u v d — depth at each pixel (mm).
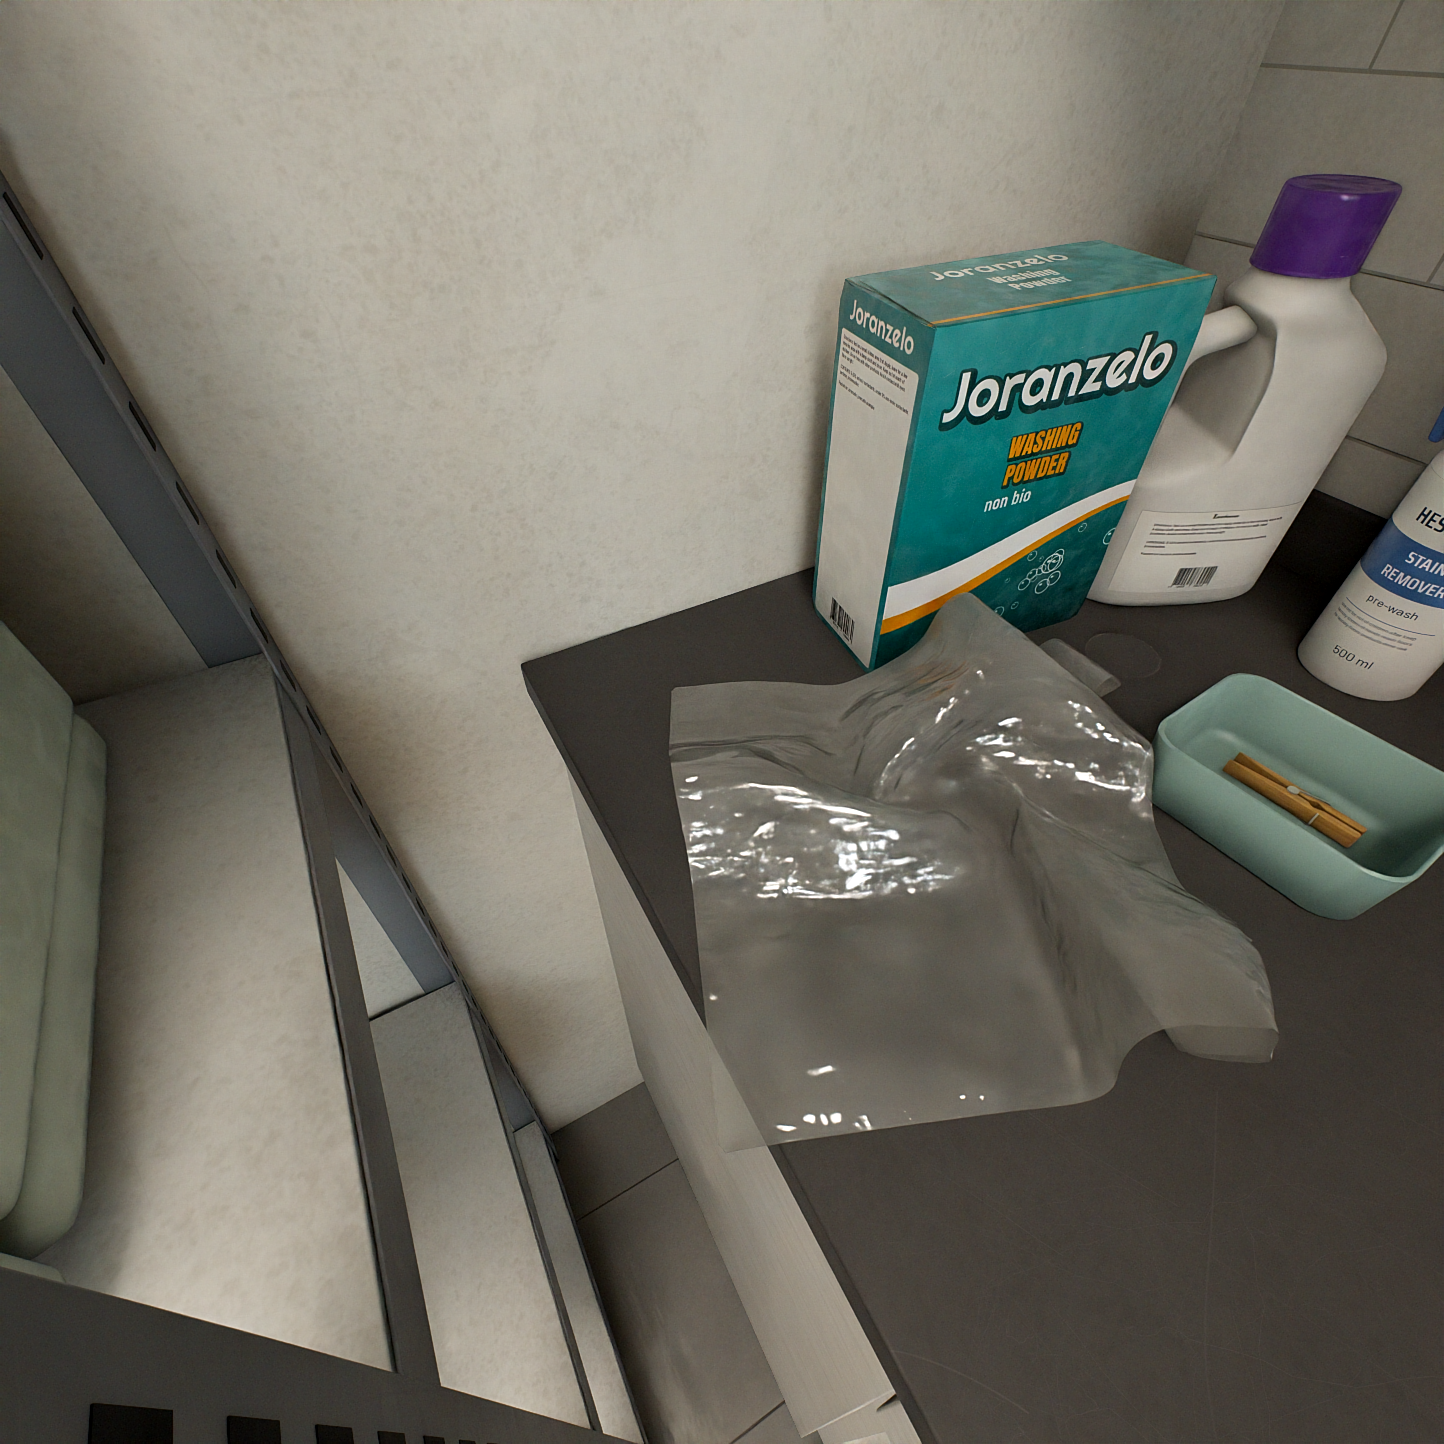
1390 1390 270
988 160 488
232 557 417
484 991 812
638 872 423
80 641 408
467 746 584
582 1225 1065
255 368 369
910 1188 313
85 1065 260
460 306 394
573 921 811
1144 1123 330
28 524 365
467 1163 645
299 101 320
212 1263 238
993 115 471
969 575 499
